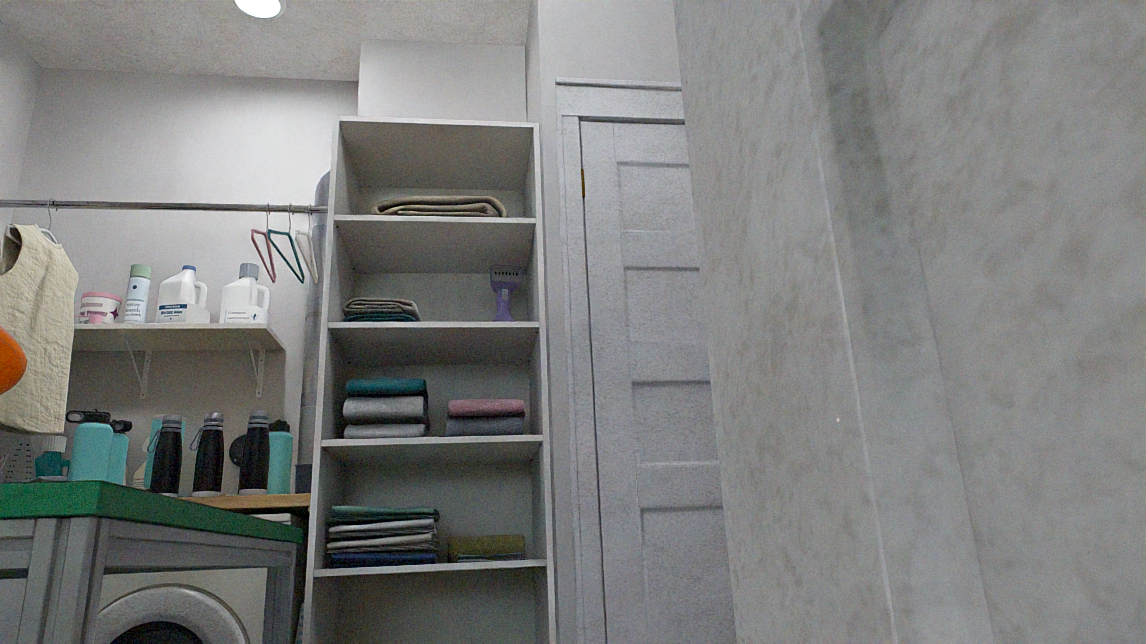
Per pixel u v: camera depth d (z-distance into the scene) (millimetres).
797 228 202
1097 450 116
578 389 2137
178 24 2887
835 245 181
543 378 2222
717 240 274
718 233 273
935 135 158
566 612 1968
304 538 2239
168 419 2174
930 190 160
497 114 2984
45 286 2269
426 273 2739
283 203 3057
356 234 2395
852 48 186
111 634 1888
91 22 2856
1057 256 124
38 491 755
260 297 2928
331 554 2243
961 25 149
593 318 2225
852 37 187
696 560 2064
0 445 2646
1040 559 129
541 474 2221
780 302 215
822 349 188
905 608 154
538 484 2317
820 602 191
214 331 2623
